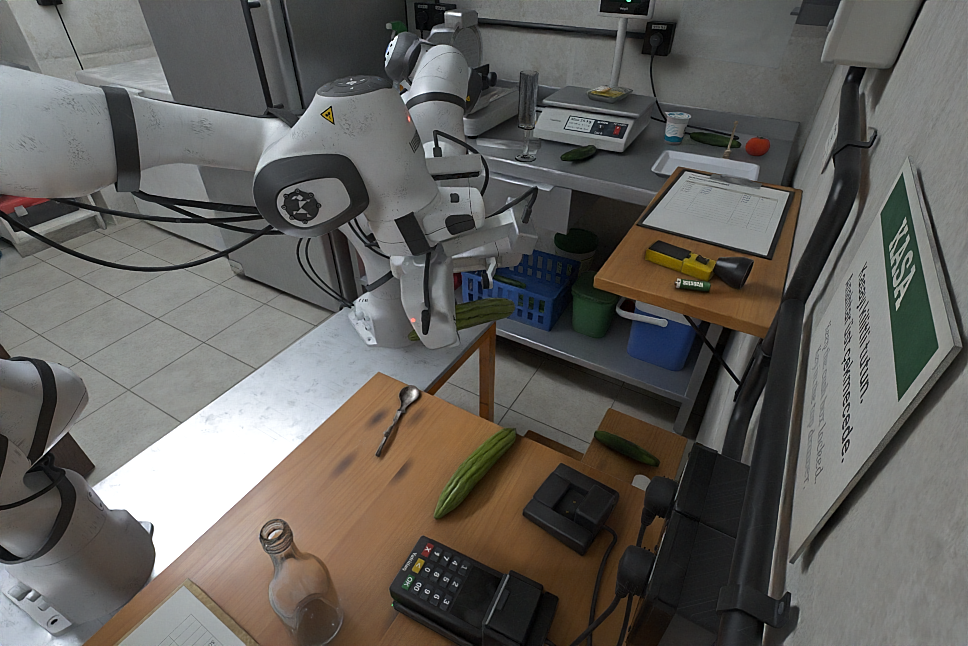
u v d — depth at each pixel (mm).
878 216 332
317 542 688
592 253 2115
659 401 1931
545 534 700
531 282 2202
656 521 717
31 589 765
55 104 424
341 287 2267
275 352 2132
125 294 2455
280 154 482
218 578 649
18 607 788
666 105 1786
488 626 582
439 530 703
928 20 436
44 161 426
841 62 531
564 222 1522
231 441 1045
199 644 585
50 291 2469
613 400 1933
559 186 1469
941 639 134
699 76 1704
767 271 796
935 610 141
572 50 1863
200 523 901
